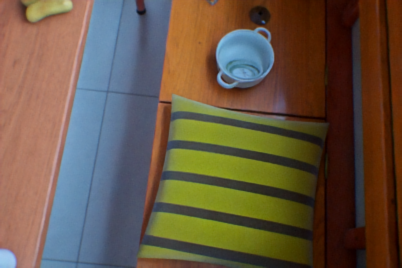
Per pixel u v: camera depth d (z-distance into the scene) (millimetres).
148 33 1510
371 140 768
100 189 1330
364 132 804
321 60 1027
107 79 1447
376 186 728
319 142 885
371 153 762
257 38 975
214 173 820
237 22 1046
